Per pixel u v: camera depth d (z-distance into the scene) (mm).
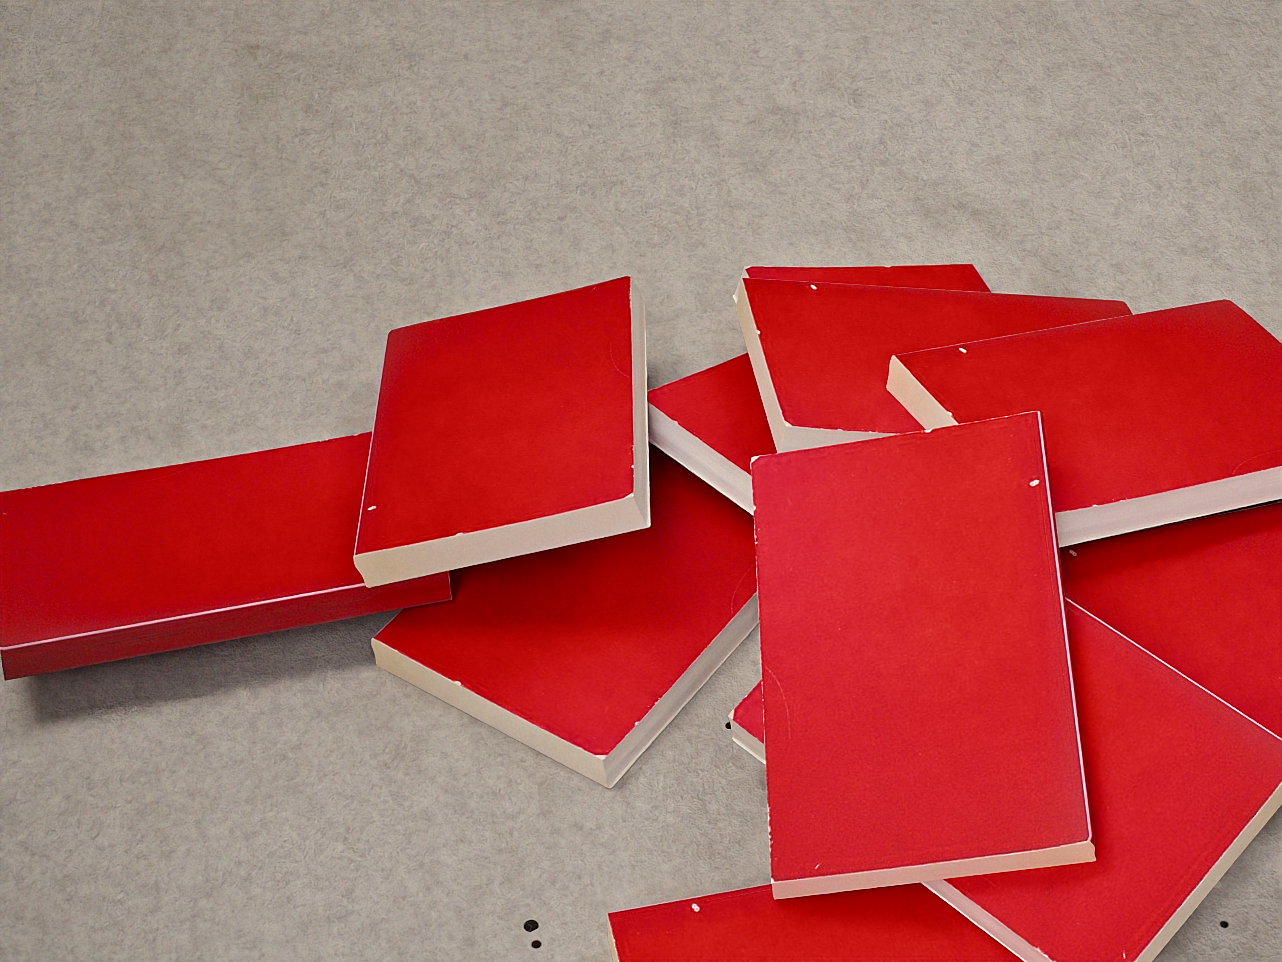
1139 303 1154
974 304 1089
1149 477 970
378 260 1187
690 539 1025
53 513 1036
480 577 1009
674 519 1033
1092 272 1171
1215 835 857
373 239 1199
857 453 957
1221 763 870
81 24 1341
